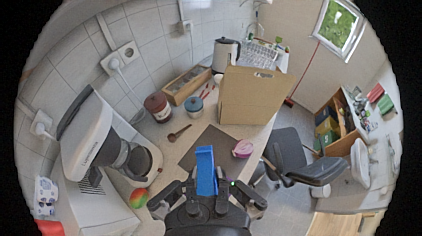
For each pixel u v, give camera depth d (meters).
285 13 0.688
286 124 1.499
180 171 0.387
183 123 0.484
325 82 1.034
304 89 1.427
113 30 0.182
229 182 0.142
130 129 0.377
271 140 0.846
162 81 0.538
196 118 0.489
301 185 1.054
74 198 0.114
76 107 0.151
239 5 0.566
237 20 0.711
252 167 0.384
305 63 1.093
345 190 0.514
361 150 0.423
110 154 0.185
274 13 0.783
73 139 0.119
